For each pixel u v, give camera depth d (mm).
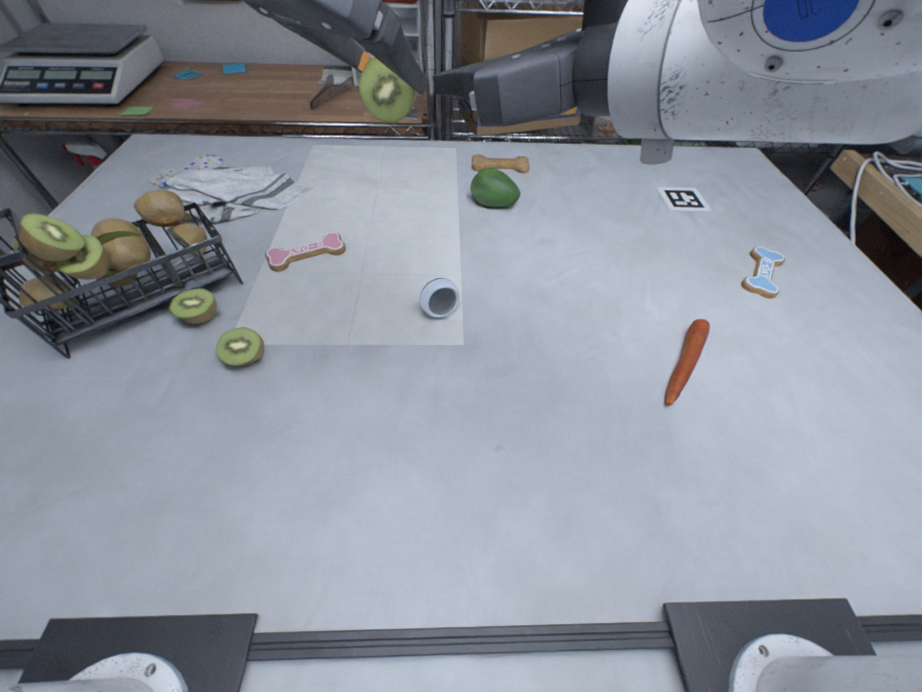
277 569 403
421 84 363
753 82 175
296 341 582
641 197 854
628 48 203
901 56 106
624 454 491
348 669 356
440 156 934
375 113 395
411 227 761
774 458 495
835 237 788
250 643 347
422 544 421
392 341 588
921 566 424
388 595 392
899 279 1065
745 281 682
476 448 490
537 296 657
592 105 245
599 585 403
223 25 1277
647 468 481
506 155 949
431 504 447
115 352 560
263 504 441
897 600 404
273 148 932
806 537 438
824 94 163
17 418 494
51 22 1254
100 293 573
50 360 548
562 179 889
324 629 374
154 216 557
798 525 446
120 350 563
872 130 165
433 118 1081
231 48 1326
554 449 492
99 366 545
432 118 1080
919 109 152
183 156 896
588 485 466
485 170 771
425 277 676
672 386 538
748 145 1200
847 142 180
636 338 608
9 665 335
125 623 350
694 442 504
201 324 597
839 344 614
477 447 491
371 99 386
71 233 479
